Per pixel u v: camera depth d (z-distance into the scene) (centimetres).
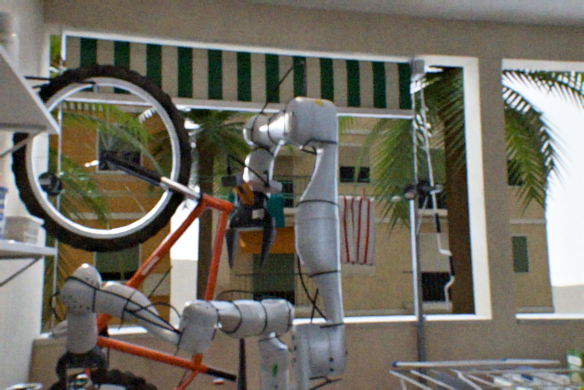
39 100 157.0
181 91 293.1
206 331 137.8
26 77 209.5
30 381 261.1
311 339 107.0
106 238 215.5
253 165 141.3
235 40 300.7
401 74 324.2
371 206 294.6
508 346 319.0
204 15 298.1
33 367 262.1
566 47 348.5
